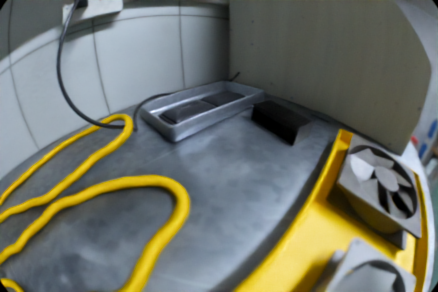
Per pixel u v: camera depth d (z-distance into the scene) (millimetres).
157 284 72
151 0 221
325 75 242
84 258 72
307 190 136
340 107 244
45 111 175
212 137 212
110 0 154
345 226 95
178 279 77
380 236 74
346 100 229
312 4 181
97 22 176
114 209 118
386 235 70
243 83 410
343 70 209
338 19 164
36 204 89
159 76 335
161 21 266
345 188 100
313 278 68
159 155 182
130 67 278
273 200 130
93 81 234
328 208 113
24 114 135
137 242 96
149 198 132
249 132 222
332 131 228
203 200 133
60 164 160
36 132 170
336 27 176
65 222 93
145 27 251
